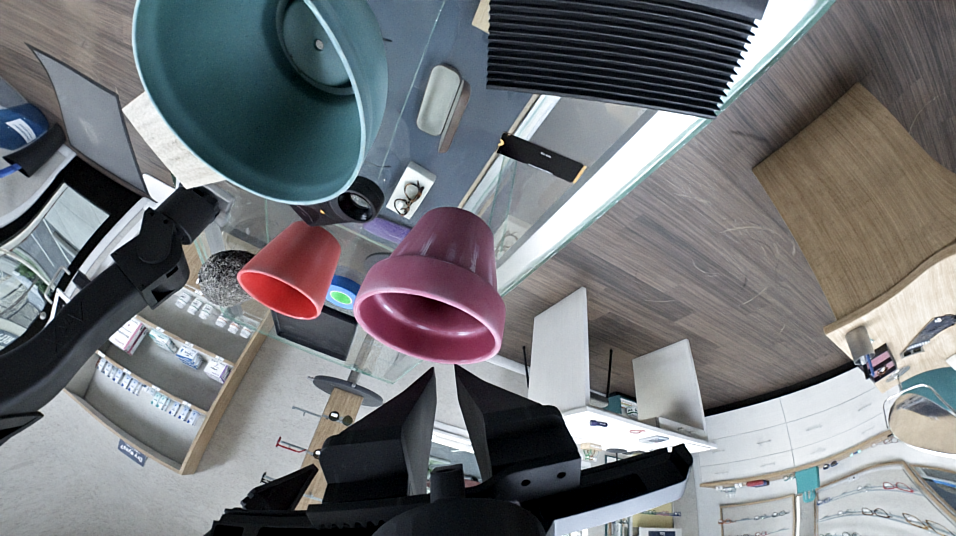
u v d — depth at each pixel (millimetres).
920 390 993
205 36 187
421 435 129
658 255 1651
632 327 2209
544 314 2212
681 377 2099
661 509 2757
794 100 967
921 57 656
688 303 1906
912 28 617
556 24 161
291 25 212
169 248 314
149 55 155
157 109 174
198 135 201
